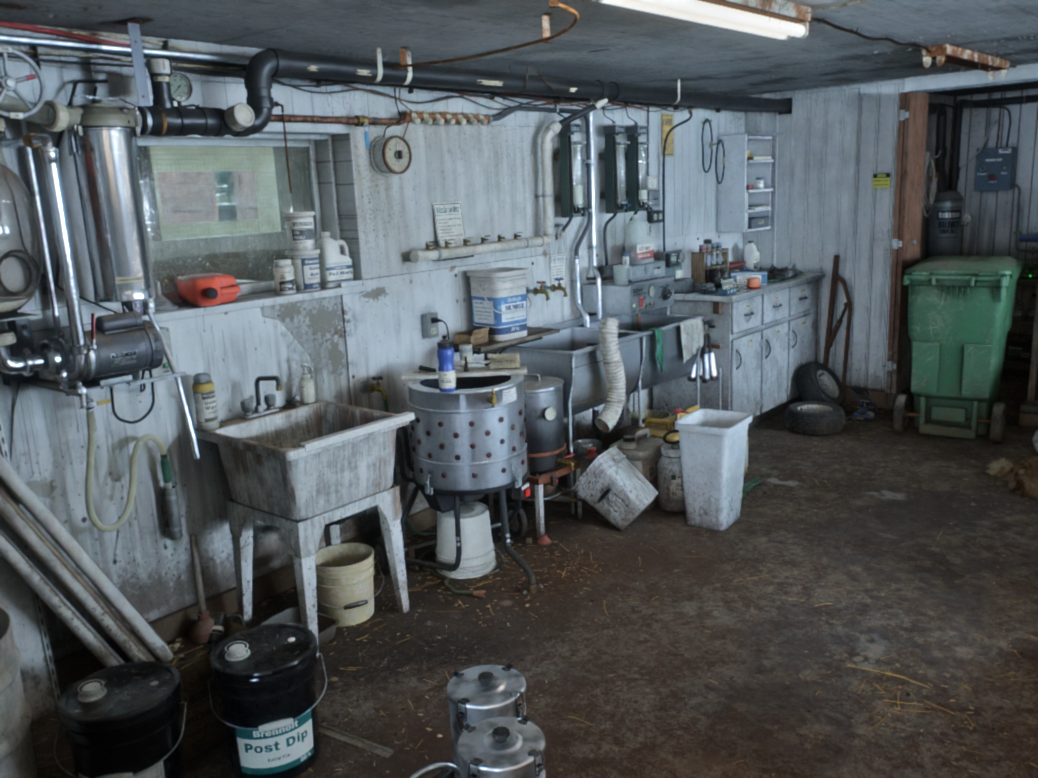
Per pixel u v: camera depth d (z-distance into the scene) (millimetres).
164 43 3330
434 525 4676
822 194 6568
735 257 6956
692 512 4499
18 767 2465
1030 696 2978
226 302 3666
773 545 4250
